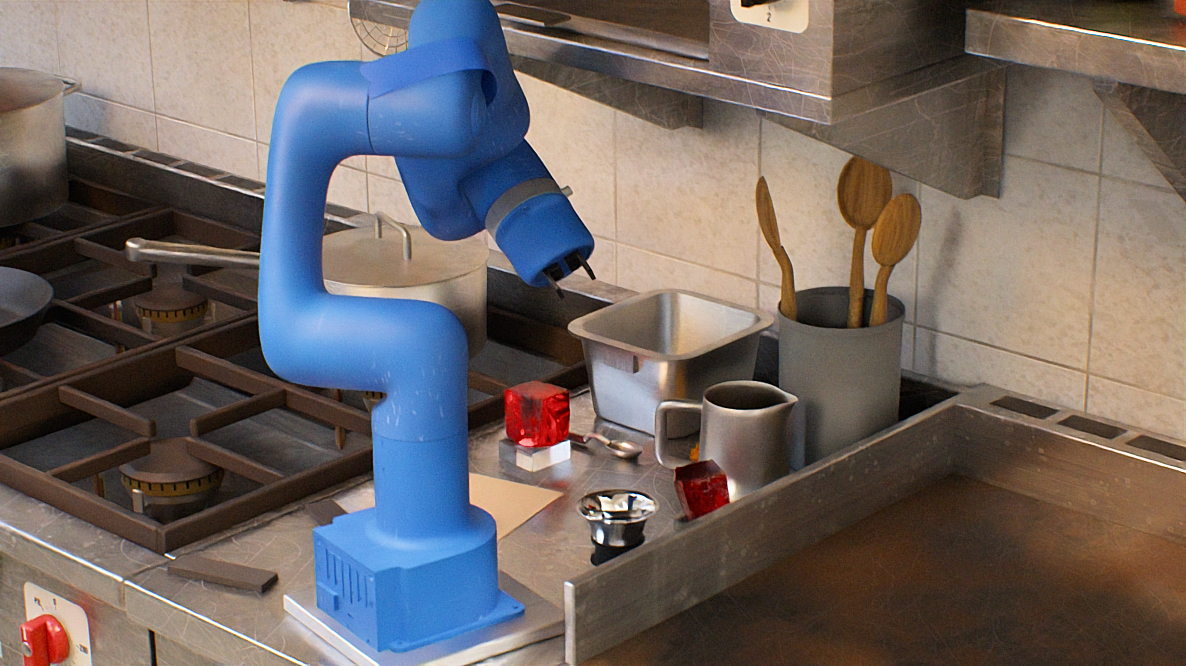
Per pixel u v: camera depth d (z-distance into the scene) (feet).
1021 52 6.992
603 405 8.673
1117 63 6.795
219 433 10.682
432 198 7.535
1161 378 7.923
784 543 7.677
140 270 10.140
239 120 10.683
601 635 7.129
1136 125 7.092
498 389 8.882
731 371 8.625
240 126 10.689
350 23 10.042
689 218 9.094
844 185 8.336
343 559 7.102
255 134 10.640
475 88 6.983
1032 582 7.519
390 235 9.215
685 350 8.974
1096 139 7.847
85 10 11.207
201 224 10.637
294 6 10.244
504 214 7.623
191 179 10.710
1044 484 8.042
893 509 8.009
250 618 7.354
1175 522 7.744
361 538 7.161
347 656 7.114
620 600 7.155
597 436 8.459
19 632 8.245
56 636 7.997
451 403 6.987
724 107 8.839
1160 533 7.793
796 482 7.647
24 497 8.163
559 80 8.384
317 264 7.081
